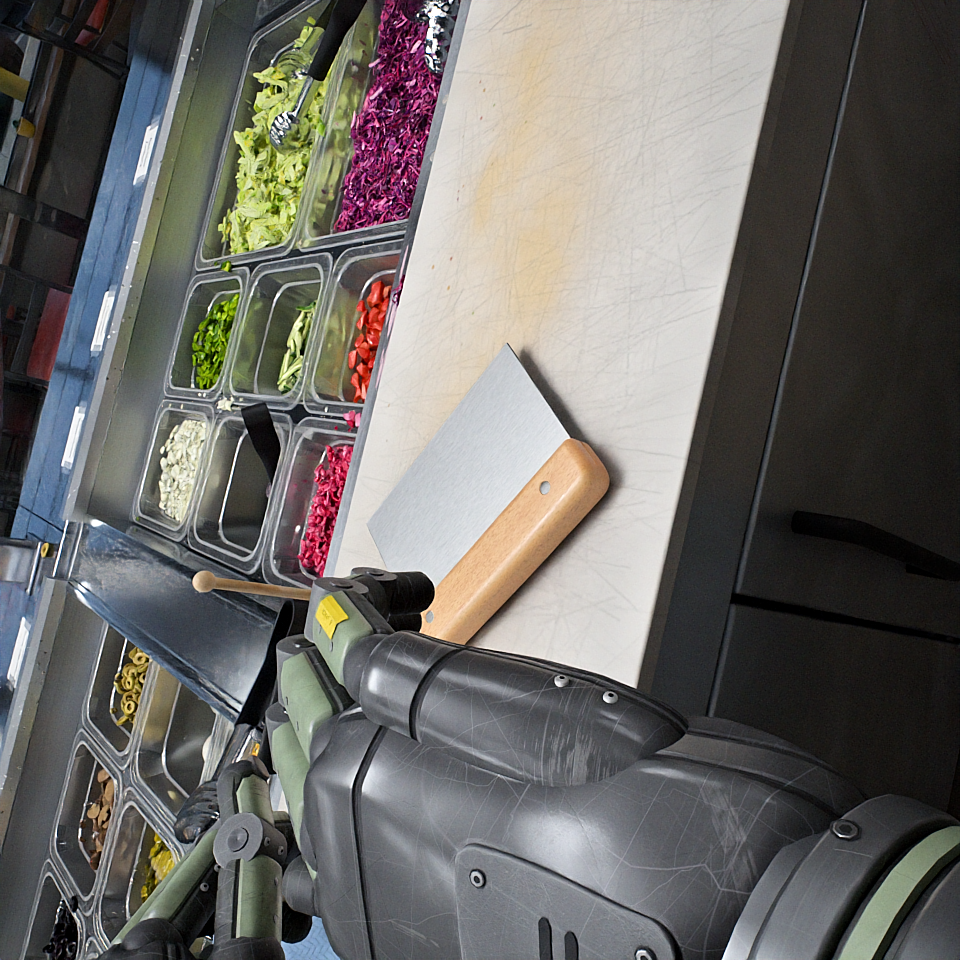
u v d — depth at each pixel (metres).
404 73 0.796
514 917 0.127
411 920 0.143
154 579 0.782
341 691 0.174
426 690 0.142
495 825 0.131
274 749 0.200
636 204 0.405
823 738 0.613
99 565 0.899
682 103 0.396
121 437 0.986
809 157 0.478
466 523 0.433
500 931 0.129
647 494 0.366
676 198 0.387
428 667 0.145
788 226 0.471
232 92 1.024
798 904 0.099
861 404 0.579
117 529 0.883
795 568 0.539
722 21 0.388
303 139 0.920
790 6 0.364
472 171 0.512
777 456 0.500
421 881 0.139
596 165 0.431
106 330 0.973
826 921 0.096
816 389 0.525
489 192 0.495
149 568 0.796
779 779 0.116
